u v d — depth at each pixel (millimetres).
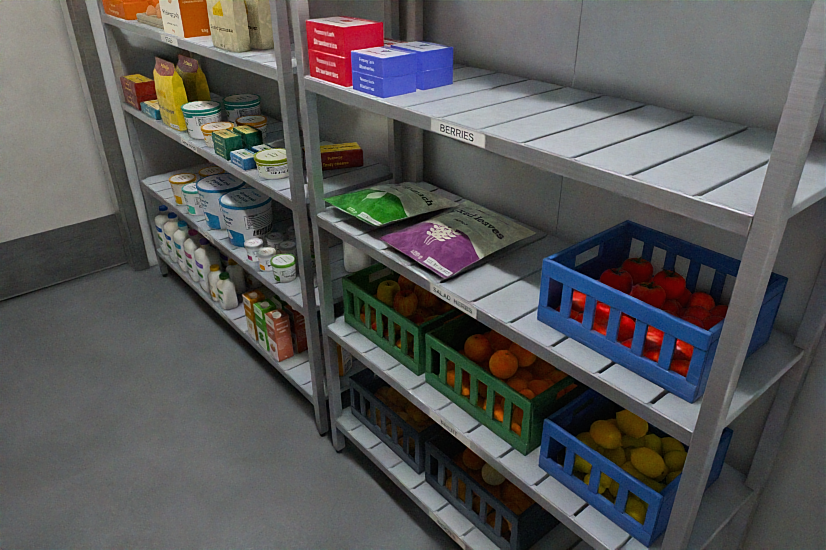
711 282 1439
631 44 1405
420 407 1757
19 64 2983
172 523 2090
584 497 1431
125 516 2116
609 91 1485
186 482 2242
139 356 2897
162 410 2575
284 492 2199
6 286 3307
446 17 1817
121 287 3448
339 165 2199
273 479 2251
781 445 1434
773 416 1362
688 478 1106
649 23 1357
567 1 1495
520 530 1699
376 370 1891
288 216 2837
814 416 1353
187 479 2254
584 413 1560
